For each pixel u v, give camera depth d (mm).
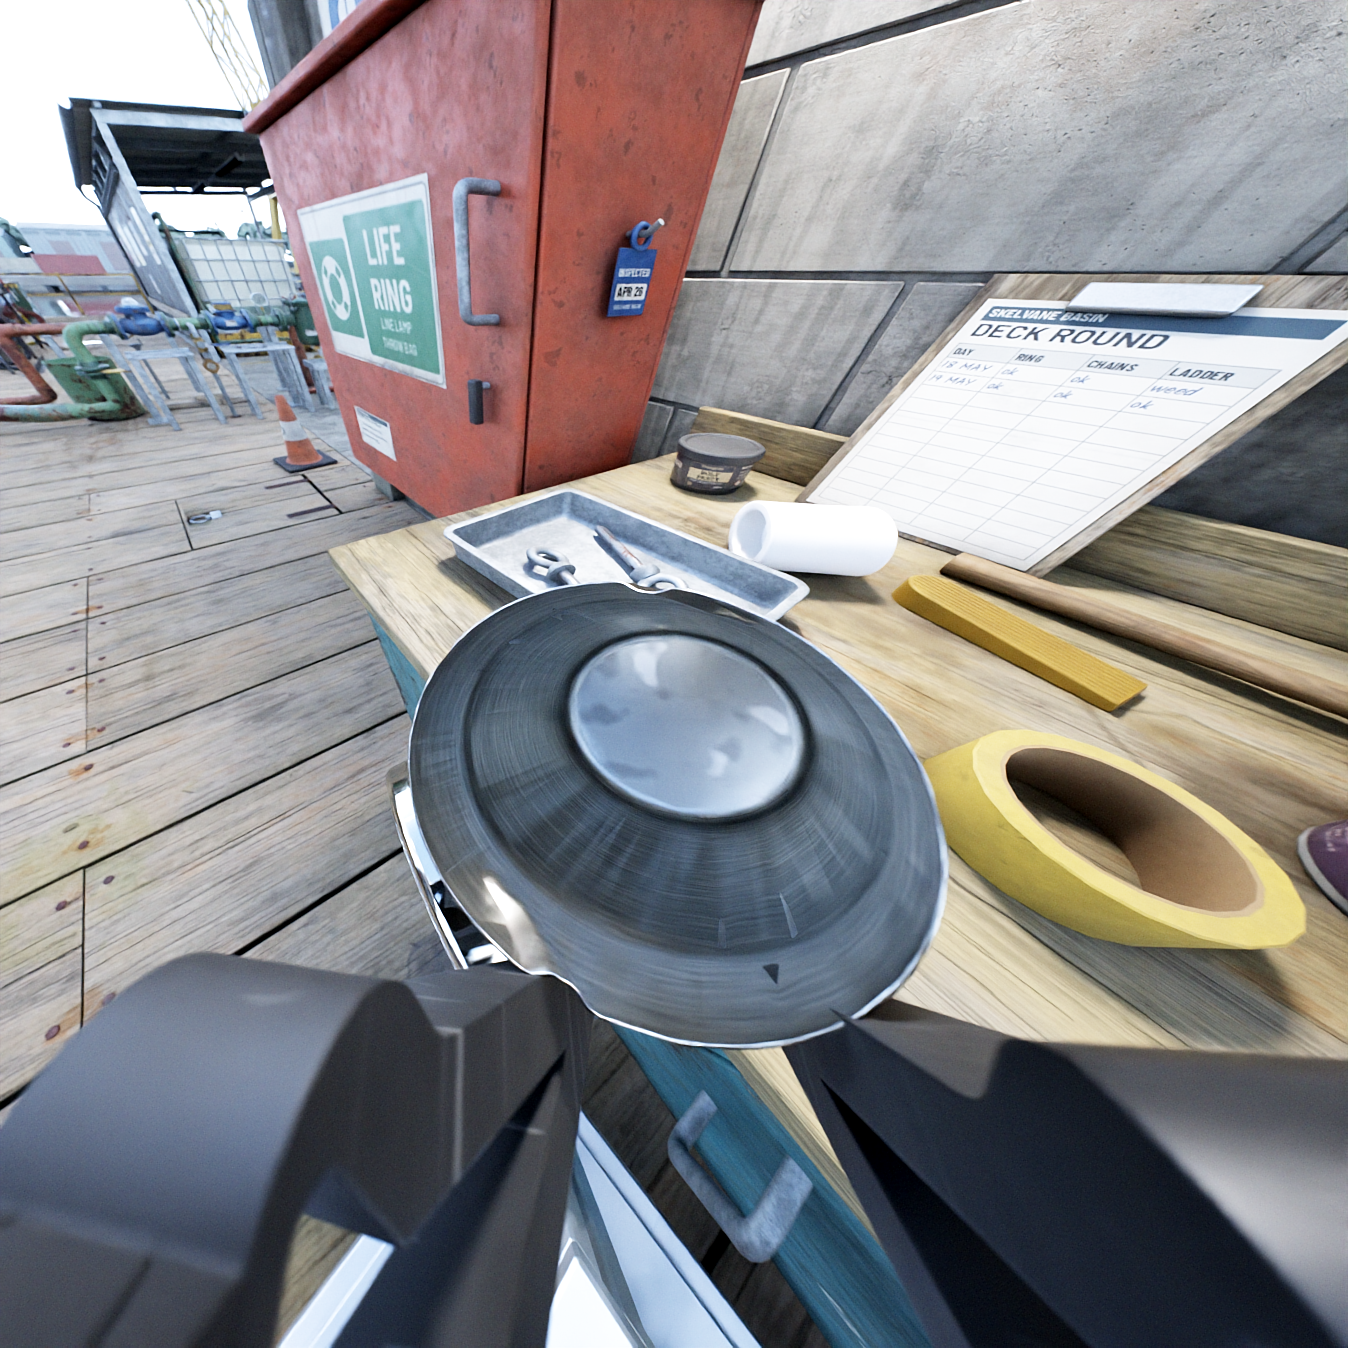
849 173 459
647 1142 566
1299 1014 171
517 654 110
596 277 488
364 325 803
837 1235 220
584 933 68
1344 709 269
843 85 434
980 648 338
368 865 828
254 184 7651
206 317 2931
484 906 66
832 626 358
